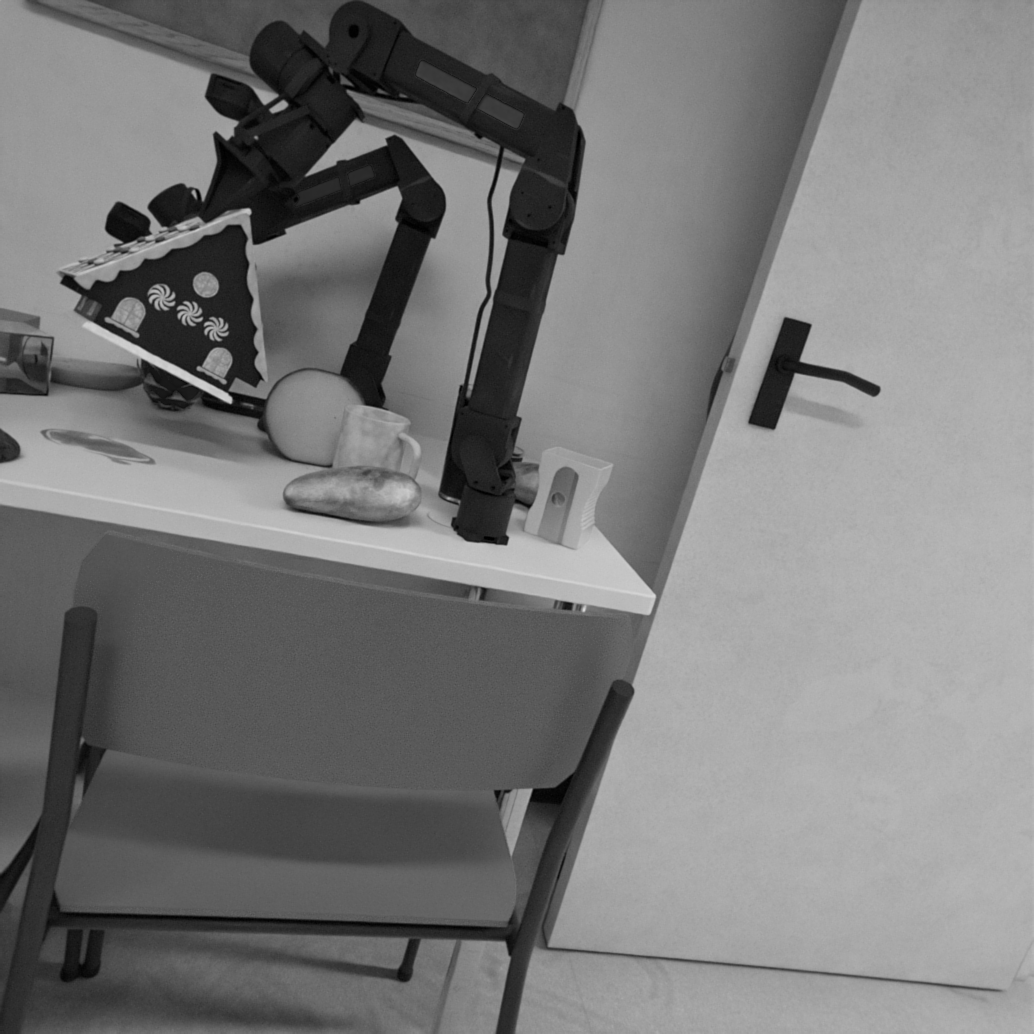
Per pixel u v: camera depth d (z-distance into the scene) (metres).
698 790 1.272
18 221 1.200
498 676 0.597
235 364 0.843
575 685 0.626
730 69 1.335
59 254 1.222
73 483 0.741
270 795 0.857
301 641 0.549
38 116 1.166
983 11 0.994
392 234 1.307
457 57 1.237
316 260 1.296
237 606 0.531
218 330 0.824
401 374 1.377
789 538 1.166
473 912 0.760
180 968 1.118
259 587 0.526
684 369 1.477
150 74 1.177
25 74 1.149
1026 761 1.365
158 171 1.215
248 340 0.844
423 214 1.092
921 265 1.076
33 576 1.357
